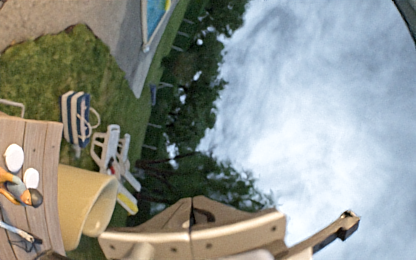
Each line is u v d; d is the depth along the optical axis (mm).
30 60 509
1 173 64
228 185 8633
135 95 5078
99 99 1950
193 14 18176
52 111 907
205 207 96
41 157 222
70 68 1039
